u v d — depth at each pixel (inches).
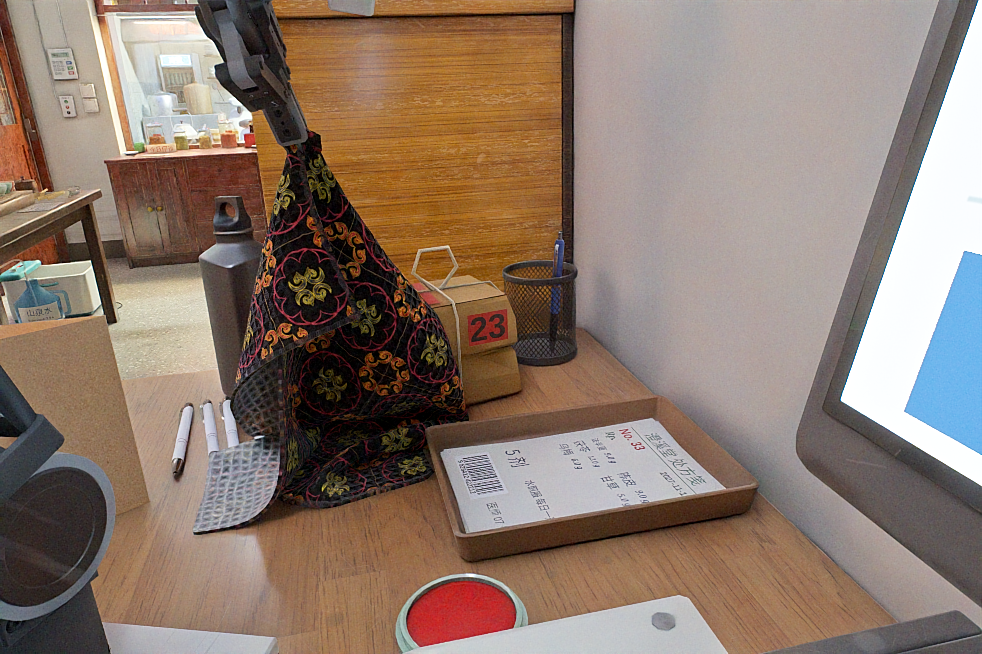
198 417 26.19
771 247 18.57
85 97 196.55
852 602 15.95
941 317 4.74
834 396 5.65
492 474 21.18
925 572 14.62
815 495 17.92
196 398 27.81
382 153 30.88
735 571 17.06
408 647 14.37
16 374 17.77
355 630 15.68
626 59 26.06
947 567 4.65
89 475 11.13
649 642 6.50
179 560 18.25
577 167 32.57
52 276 163.89
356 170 30.86
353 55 29.32
